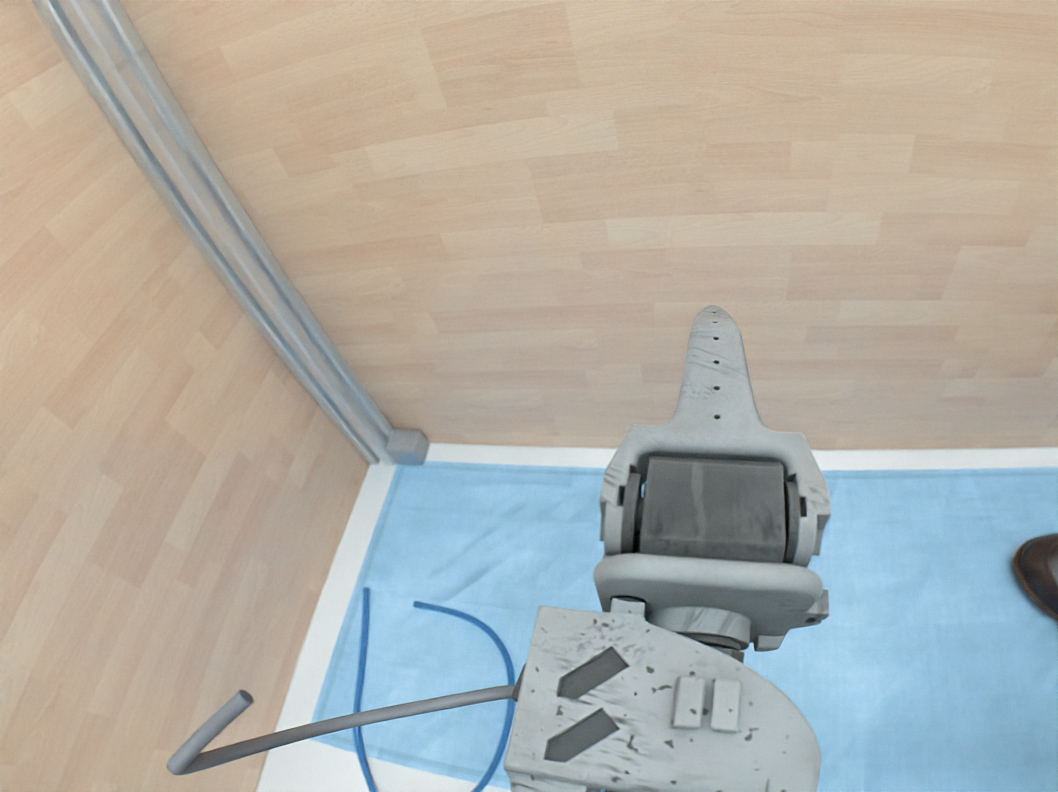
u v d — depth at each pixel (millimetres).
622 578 108
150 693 276
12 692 194
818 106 229
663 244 313
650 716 99
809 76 218
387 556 467
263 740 110
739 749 92
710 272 323
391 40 236
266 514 397
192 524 327
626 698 103
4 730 185
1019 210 242
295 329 392
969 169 233
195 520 329
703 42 217
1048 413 360
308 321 407
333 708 383
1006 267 272
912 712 300
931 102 212
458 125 271
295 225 342
